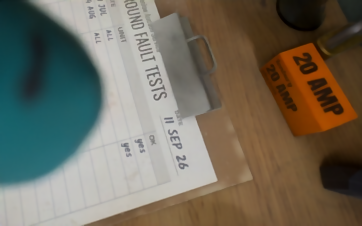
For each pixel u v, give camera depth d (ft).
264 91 0.880
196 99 0.813
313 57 0.786
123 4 0.952
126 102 0.828
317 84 0.757
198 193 0.753
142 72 0.865
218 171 0.777
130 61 0.876
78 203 0.724
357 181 0.683
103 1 0.952
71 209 0.718
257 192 0.771
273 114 0.855
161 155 0.778
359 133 0.847
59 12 0.927
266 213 0.753
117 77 0.855
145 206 0.735
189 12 0.973
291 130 0.834
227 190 0.769
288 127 0.842
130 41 0.902
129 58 0.880
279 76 0.813
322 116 0.724
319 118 0.722
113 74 0.858
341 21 0.992
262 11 0.990
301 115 0.771
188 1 0.989
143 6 0.953
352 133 0.846
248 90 0.879
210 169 0.771
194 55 0.864
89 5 0.943
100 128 0.796
